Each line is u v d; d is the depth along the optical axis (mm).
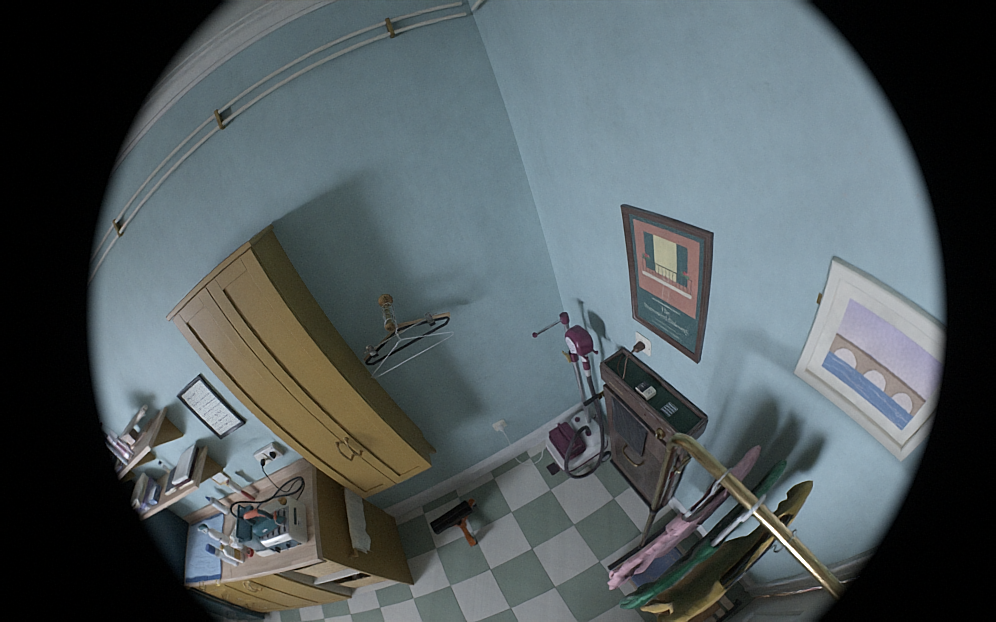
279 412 967
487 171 1183
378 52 772
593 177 873
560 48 634
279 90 674
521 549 1591
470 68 943
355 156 936
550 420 2141
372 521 1632
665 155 587
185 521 1043
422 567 1592
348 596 1312
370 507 1731
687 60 384
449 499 1994
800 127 278
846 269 297
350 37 679
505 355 1673
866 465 309
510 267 1439
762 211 438
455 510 1688
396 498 1863
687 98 444
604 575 1324
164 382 814
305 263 1022
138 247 564
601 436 1728
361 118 878
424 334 1281
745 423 721
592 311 1378
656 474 1175
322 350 961
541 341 1741
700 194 560
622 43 475
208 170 660
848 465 364
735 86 339
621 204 827
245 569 842
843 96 175
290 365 920
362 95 836
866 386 305
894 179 161
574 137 838
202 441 1024
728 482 366
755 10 201
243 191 779
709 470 400
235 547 941
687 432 893
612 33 474
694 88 415
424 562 1621
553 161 1018
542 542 1598
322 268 1064
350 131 883
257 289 763
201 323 688
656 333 960
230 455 1147
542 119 922
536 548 1576
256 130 703
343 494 1536
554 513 1735
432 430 1699
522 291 1530
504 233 1346
